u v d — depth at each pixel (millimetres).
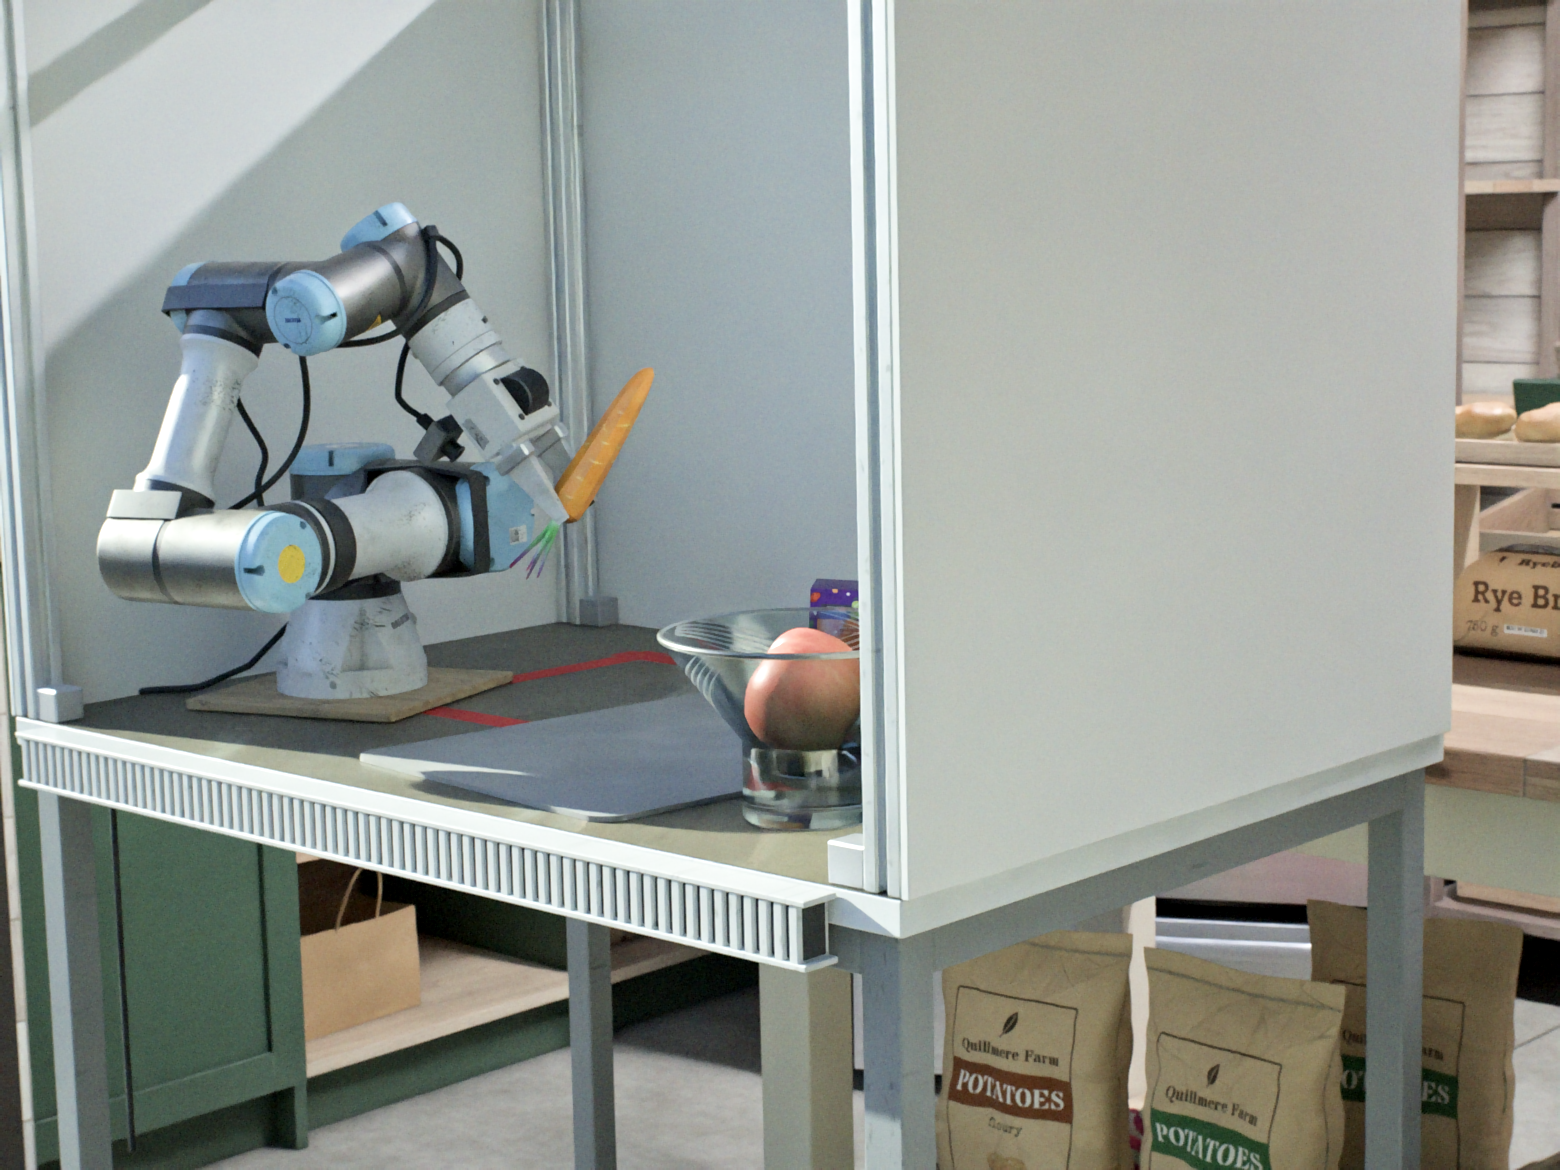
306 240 2431
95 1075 2287
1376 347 1929
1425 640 2014
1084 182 1659
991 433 1611
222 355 2087
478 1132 3720
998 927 1681
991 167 1592
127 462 2311
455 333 2102
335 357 2465
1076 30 1641
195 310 2098
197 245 2346
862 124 1543
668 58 2538
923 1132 1642
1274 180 1815
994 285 1602
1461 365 4458
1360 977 2786
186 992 3493
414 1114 3800
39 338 2205
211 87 2344
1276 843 1913
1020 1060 2750
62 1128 2296
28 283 2194
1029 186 1620
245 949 3557
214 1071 3526
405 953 3900
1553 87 4651
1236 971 2598
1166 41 1711
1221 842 1861
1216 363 1781
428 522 2137
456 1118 3779
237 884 3539
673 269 2567
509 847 1790
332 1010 3798
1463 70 4387
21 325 2192
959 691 1608
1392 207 1930
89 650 2298
